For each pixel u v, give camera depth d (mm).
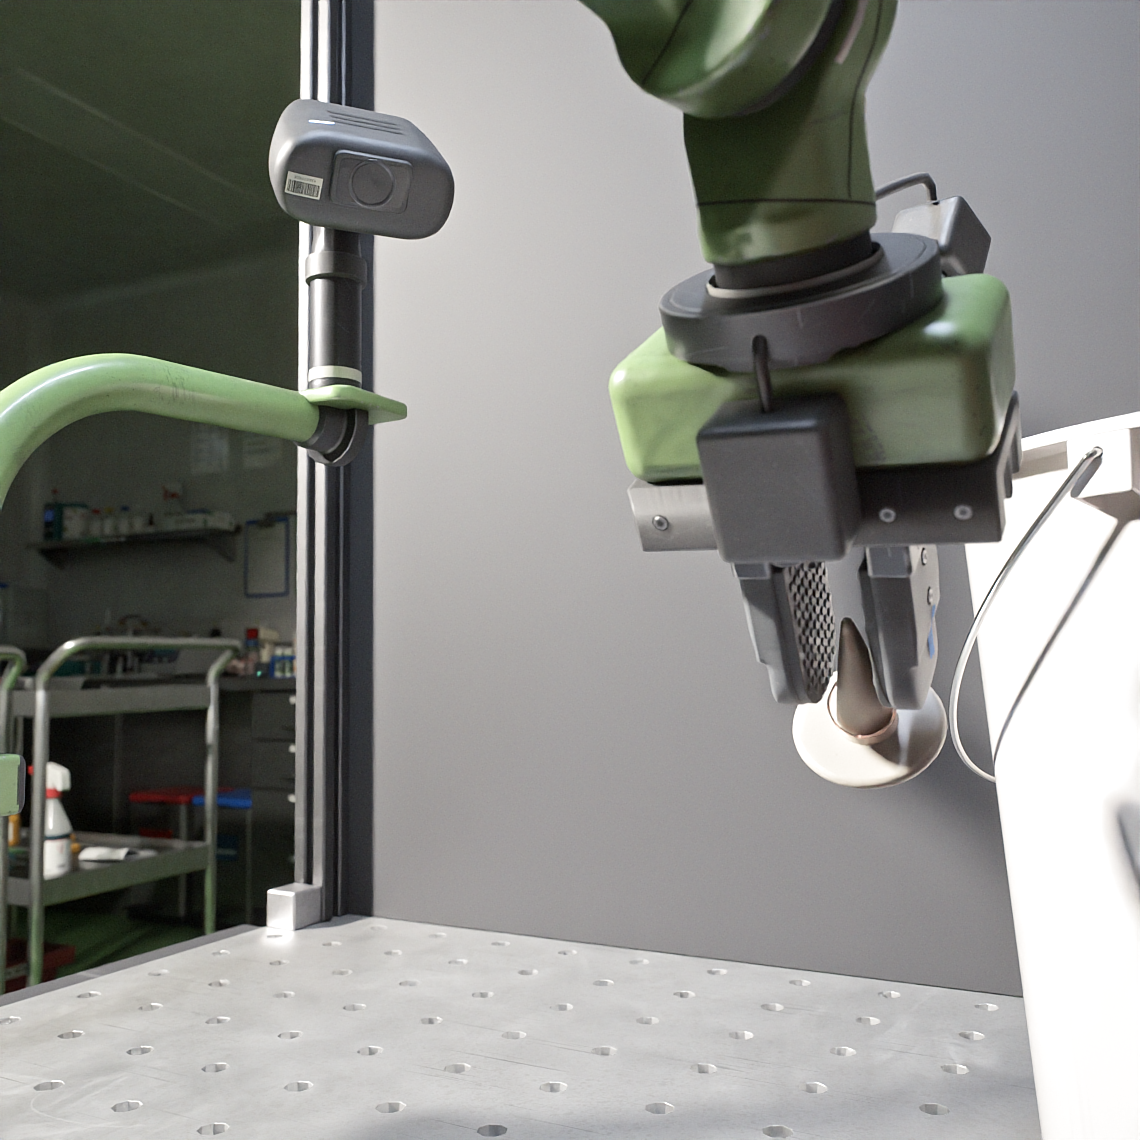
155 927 3884
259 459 4676
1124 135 621
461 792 803
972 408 247
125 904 4069
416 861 818
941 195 667
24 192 4086
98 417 5127
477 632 806
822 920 671
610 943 737
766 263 258
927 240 270
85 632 5062
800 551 259
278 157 526
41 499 5242
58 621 5145
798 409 252
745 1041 551
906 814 651
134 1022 593
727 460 255
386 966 696
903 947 647
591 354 776
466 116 844
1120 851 348
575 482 775
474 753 800
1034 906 394
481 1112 468
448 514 826
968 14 667
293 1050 546
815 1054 531
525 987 647
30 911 1993
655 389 278
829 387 258
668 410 279
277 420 561
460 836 801
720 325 255
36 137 3665
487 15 841
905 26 685
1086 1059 368
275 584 4576
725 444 253
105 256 4731
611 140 781
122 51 3161
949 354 243
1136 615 339
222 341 4821
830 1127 448
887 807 657
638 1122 456
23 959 2351
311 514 858
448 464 829
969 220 342
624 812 739
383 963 704
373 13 897
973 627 376
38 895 1998
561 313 791
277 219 4330
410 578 839
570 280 789
